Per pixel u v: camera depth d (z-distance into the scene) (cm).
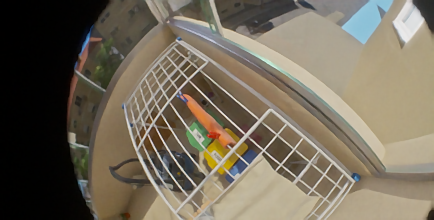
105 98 36.1
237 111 133.2
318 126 34.2
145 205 97.8
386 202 14.2
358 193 27.8
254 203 28.4
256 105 67.3
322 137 37.8
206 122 35.2
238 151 87.8
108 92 37.0
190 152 122.3
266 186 29.0
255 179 31.4
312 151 59.2
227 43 32.3
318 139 41.6
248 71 38.7
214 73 76.8
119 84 45.0
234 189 30.7
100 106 32.8
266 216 26.6
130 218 80.1
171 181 67.7
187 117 133.1
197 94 140.6
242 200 28.5
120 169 71.4
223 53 39.4
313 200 29.6
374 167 23.9
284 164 117.7
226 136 38.5
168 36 61.1
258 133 126.5
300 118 39.6
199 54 43.7
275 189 29.3
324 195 45.2
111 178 54.5
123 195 78.8
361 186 29.0
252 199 28.3
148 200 101.3
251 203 28.2
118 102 50.9
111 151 54.4
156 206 100.1
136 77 58.3
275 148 122.2
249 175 31.9
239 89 65.4
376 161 21.6
